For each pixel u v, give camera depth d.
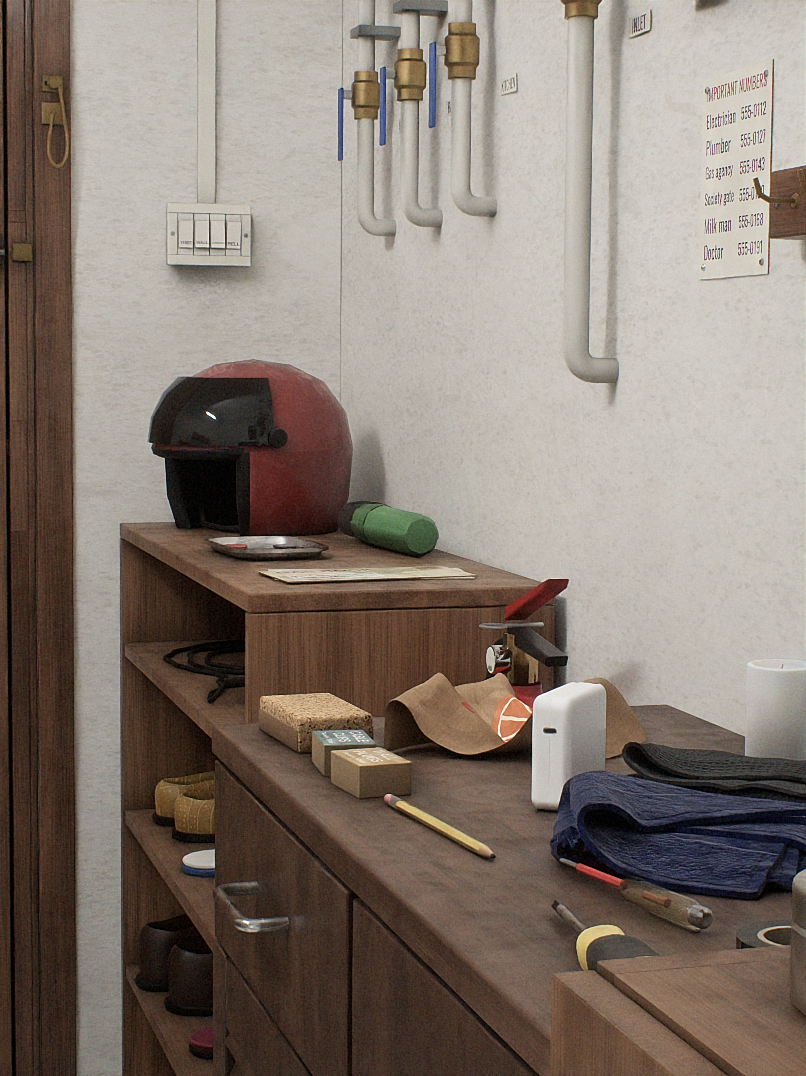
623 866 1.185
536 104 2.110
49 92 2.738
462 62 2.202
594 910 1.129
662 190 1.804
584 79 1.871
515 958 1.038
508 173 2.198
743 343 1.653
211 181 2.814
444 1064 1.079
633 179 1.866
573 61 1.872
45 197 2.749
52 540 2.794
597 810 1.257
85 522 2.816
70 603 2.809
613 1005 0.724
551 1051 0.763
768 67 1.598
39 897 2.842
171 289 2.822
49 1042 2.855
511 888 1.175
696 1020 0.700
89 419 2.805
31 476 2.789
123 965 2.799
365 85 2.581
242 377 2.559
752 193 1.629
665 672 1.816
